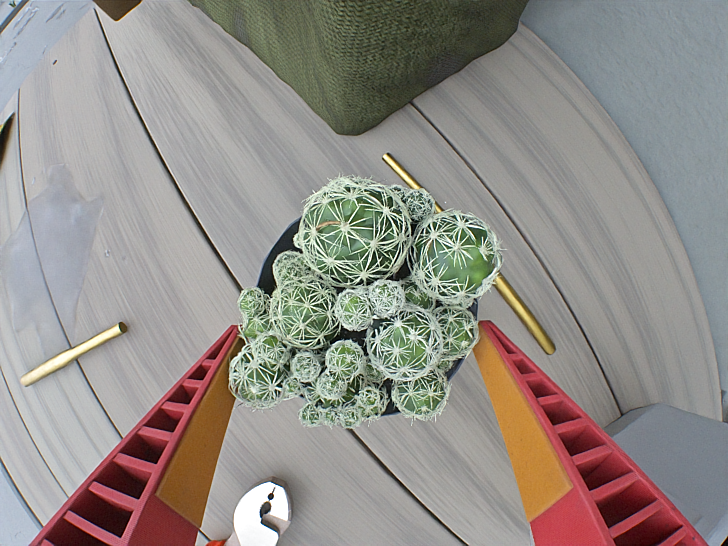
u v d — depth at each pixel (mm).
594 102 166
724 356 141
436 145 163
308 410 70
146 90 171
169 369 155
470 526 144
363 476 149
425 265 76
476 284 73
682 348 149
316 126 165
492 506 145
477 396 152
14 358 156
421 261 75
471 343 89
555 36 165
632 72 128
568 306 158
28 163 170
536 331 148
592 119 165
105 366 155
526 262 157
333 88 122
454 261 68
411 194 87
